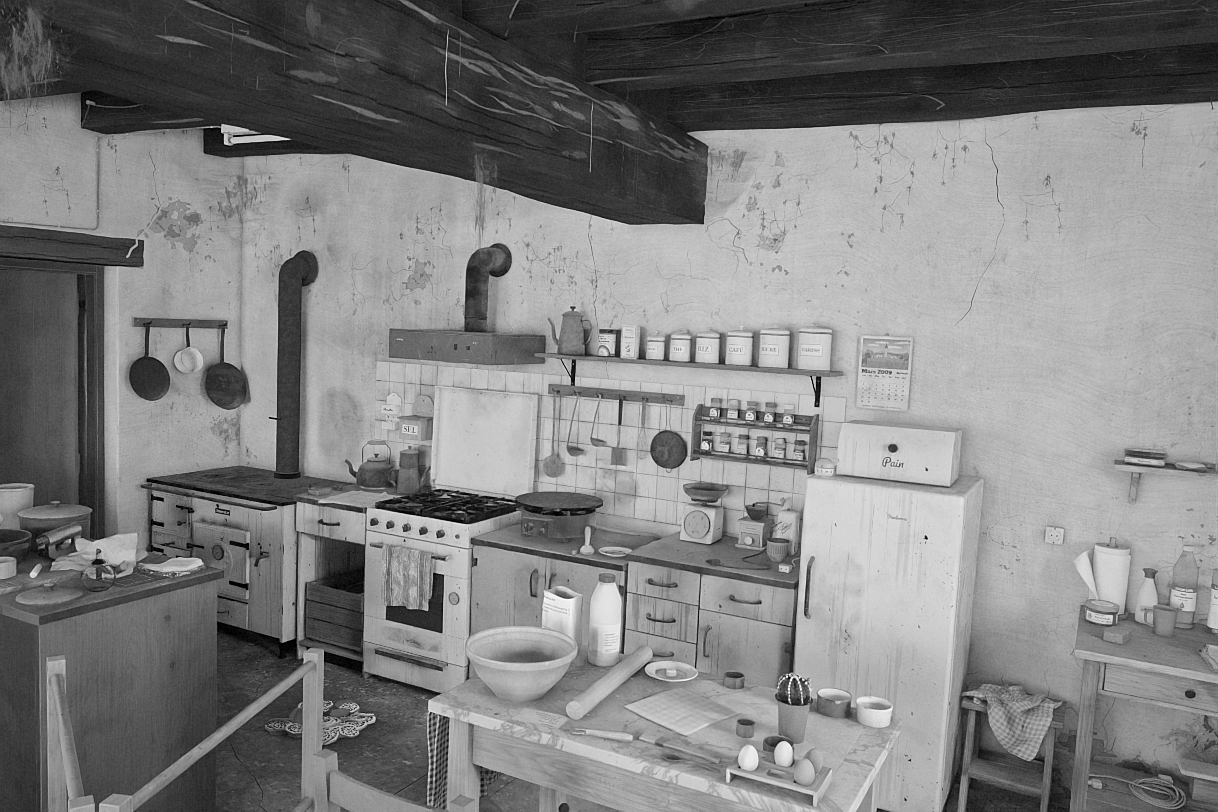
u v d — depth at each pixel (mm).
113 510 5026
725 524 4226
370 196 5085
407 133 2441
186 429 5340
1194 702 2911
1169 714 3452
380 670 4485
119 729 2906
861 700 2367
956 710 3484
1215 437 3335
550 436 4632
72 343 4948
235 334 5579
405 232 4993
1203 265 3320
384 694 4402
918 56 2829
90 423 4985
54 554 3181
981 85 3368
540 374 4638
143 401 5085
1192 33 2487
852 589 3359
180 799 3127
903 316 3811
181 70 1865
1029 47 2676
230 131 4240
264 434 5574
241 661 4722
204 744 1875
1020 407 3626
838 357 3946
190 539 5004
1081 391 3524
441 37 2515
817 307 3976
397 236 5020
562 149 3093
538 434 4665
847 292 3911
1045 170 3541
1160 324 3392
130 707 2933
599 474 4515
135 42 1754
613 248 4410
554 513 4260
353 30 2233
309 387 5380
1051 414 3576
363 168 5095
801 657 3464
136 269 4981
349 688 4453
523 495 4328
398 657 4382
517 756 2291
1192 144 3315
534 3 2602
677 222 4169
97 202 4755
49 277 4978
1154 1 2503
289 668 4663
